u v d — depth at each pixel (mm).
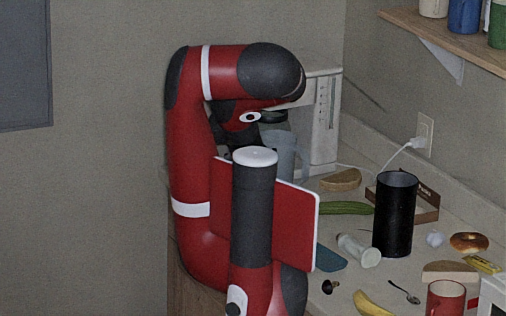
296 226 2276
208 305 3415
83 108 3350
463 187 3290
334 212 3259
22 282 3443
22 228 3382
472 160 3292
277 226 2304
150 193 3565
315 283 2920
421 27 3047
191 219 2437
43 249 3441
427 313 2757
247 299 2332
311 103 3398
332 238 3148
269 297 2359
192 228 2447
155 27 3380
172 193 2431
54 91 3286
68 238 3471
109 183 3479
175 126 2333
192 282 3492
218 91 2296
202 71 2279
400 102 3536
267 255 2318
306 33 3657
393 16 3119
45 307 3512
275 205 2292
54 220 3427
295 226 2277
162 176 3464
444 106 3360
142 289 3671
